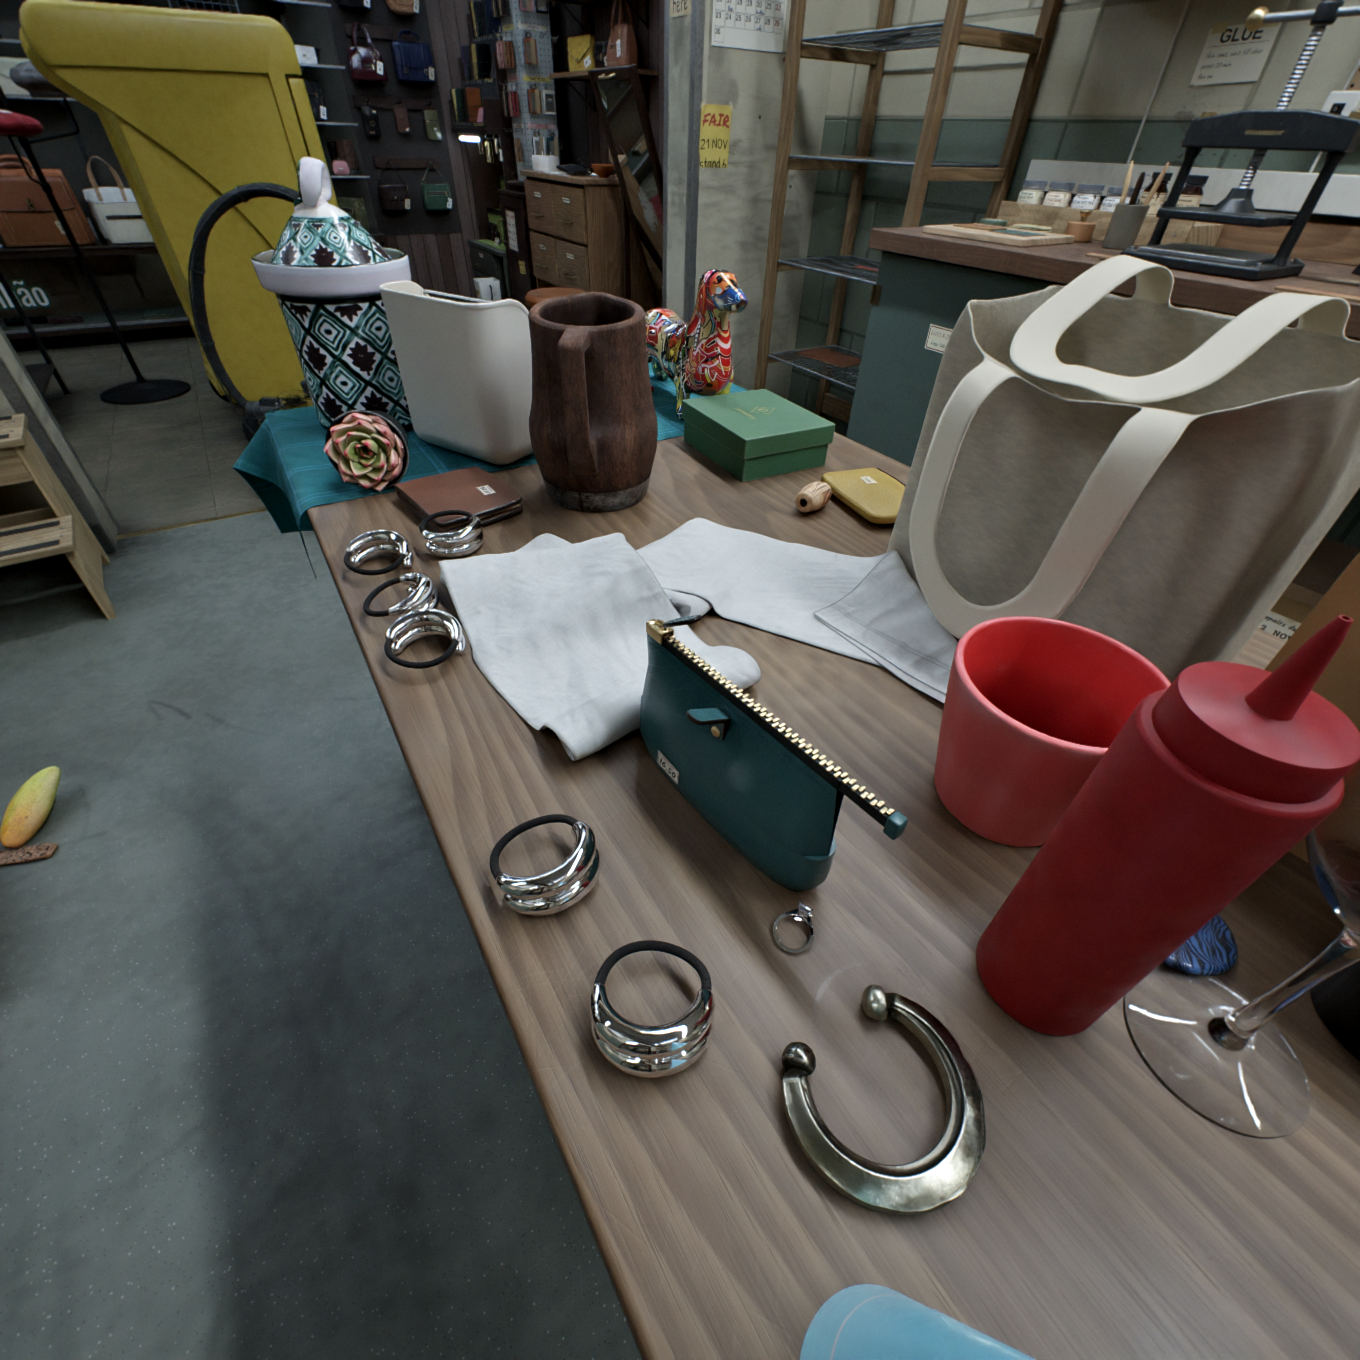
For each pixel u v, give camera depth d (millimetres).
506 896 320
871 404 1993
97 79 1880
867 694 457
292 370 2554
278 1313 748
